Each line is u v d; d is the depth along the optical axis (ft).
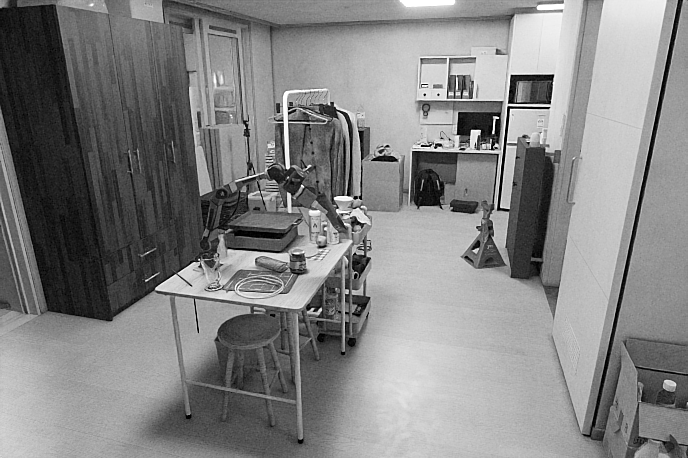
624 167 5.938
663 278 5.859
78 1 9.087
